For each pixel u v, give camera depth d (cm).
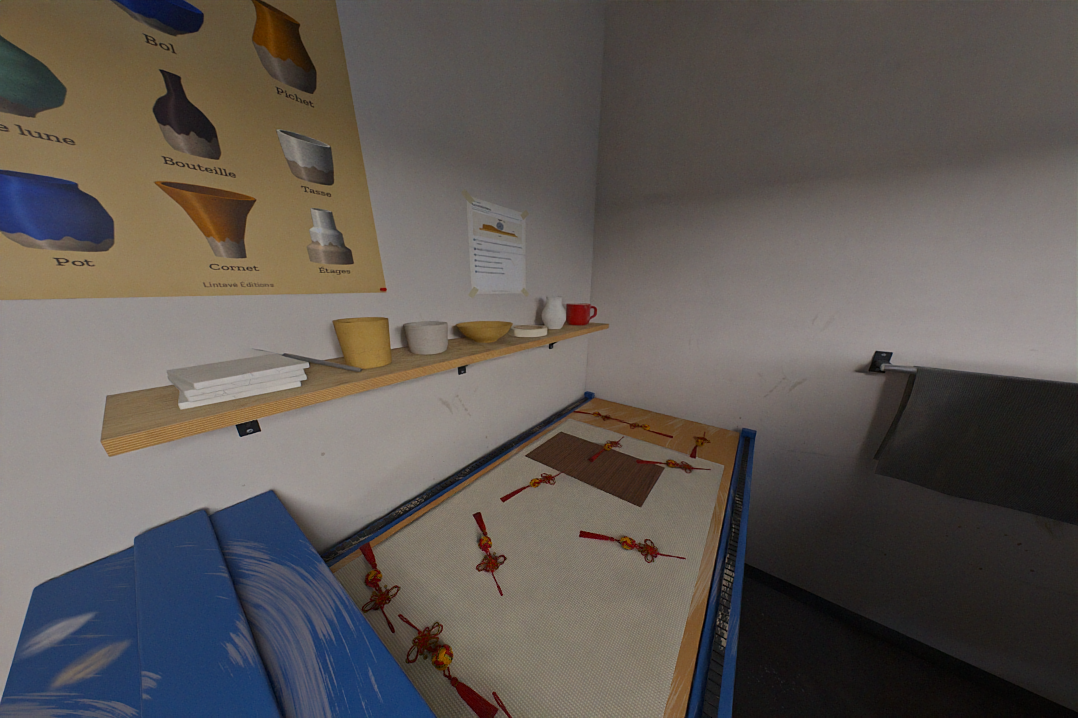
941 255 70.2
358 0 46.2
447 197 64.7
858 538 93.9
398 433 66.3
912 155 68.9
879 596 94.7
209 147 37.3
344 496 59.4
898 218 72.5
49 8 28.1
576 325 98.8
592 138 104.5
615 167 107.1
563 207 98.8
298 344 48.6
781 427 98.2
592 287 124.7
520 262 87.2
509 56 70.4
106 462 35.8
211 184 38.0
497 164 73.7
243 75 38.4
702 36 84.5
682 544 57.6
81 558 35.7
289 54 41.3
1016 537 74.9
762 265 90.1
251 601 31.4
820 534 99.7
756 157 84.5
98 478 35.5
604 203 112.7
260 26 38.7
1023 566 75.4
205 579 31.8
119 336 34.8
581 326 96.5
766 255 88.9
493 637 42.2
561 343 114.7
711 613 45.9
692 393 112.1
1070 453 61.1
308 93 43.6
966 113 63.4
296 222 45.4
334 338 52.6
